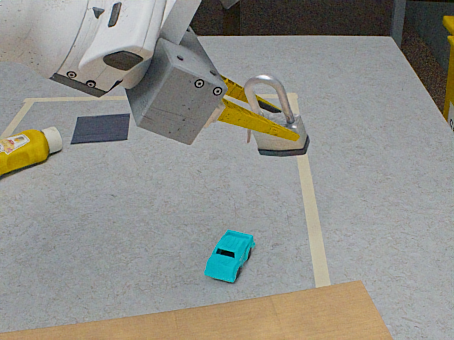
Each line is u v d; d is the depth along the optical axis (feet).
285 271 2.294
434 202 2.660
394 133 3.235
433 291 2.163
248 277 2.270
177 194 2.771
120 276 2.289
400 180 2.826
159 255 2.395
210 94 1.532
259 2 15.564
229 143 3.176
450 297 2.131
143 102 1.525
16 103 3.705
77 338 1.995
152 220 2.600
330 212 2.619
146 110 1.504
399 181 2.819
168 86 1.478
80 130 3.332
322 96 3.664
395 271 2.270
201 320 2.064
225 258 2.235
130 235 2.511
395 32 8.575
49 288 2.231
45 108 3.622
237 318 2.069
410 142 3.145
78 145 3.200
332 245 2.422
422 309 2.086
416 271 2.264
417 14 13.293
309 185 2.808
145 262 2.359
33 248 2.443
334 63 4.138
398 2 8.315
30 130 3.069
